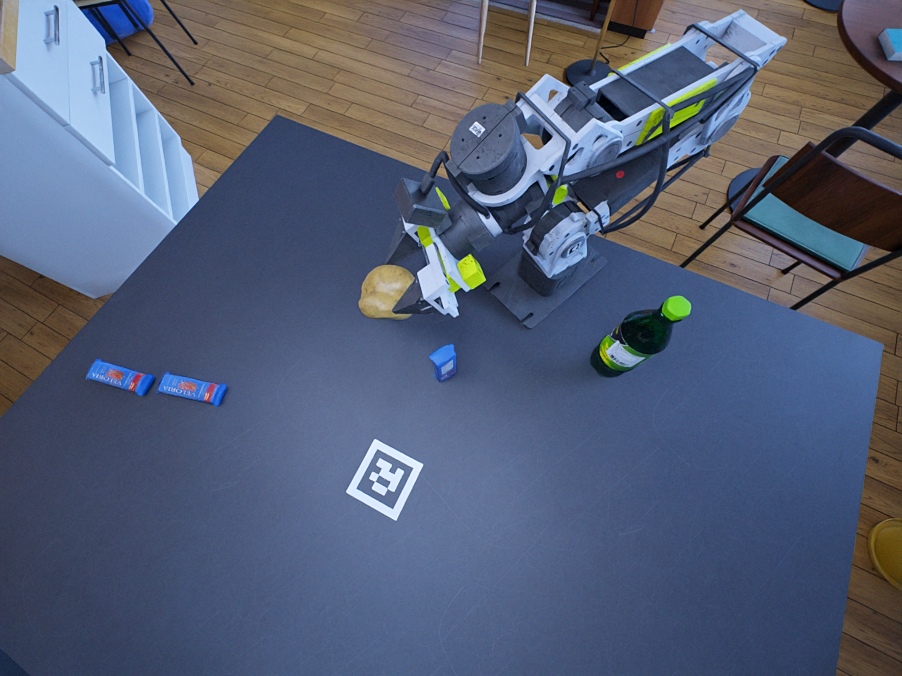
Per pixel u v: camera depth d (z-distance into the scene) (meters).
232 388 0.631
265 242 0.735
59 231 1.414
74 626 0.519
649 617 0.494
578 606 0.502
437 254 0.405
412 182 0.360
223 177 0.799
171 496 0.574
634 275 0.673
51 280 1.816
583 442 0.576
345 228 0.738
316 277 0.701
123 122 1.546
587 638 0.489
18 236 1.373
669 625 0.490
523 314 0.645
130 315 0.690
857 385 0.588
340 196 0.767
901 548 1.184
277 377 0.635
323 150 0.814
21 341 1.705
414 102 2.138
